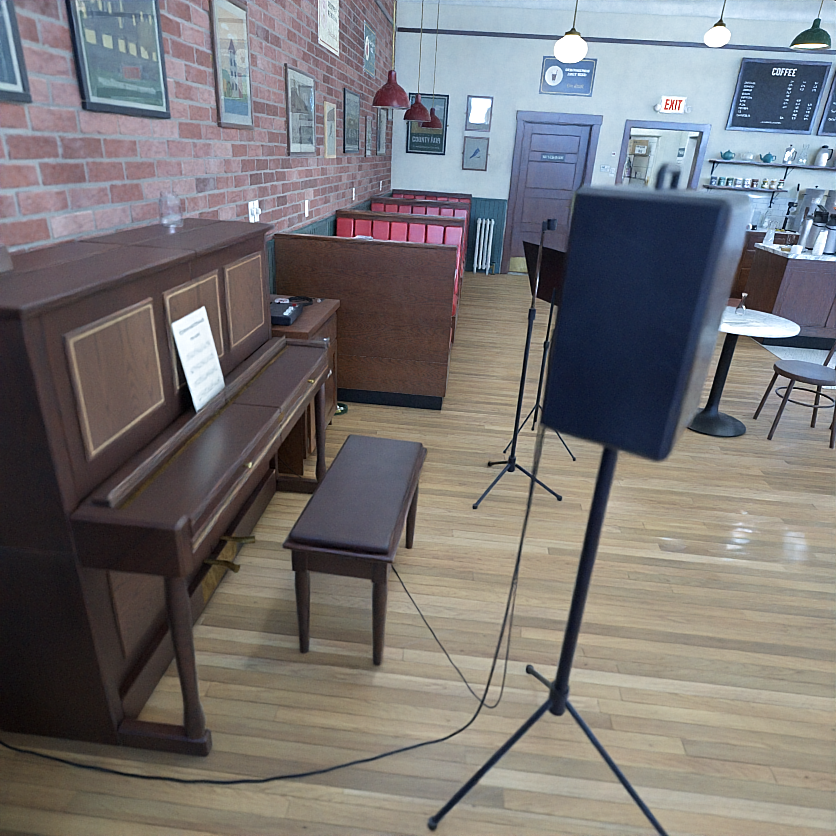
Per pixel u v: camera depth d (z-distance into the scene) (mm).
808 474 3493
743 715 1920
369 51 6165
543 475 3294
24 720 1685
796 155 7875
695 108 7764
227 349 2204
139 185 2236
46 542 1408
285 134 3817
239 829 1512
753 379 5032
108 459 1512
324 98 4645
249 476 1785
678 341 985
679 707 1933
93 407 1420
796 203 7779
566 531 2810
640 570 2573
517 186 8413
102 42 1924
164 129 2374
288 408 2120
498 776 1681
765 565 2659
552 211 8550
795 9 7218
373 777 1657
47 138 1741
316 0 4210
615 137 7986
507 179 8321
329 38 4620
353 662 2022
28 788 1574
